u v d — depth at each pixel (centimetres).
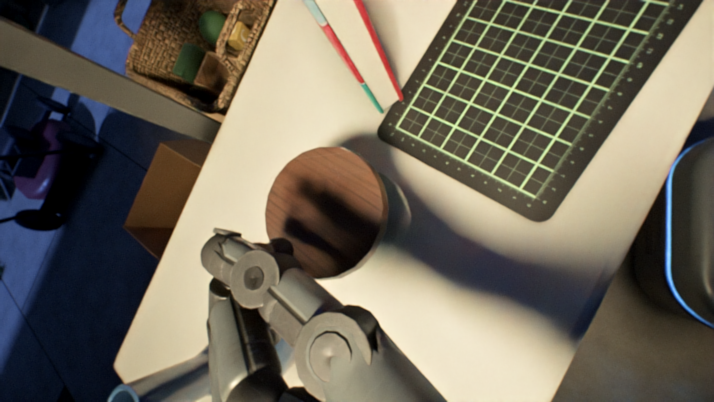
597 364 75.5
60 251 184.8
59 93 218.2
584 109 22.6
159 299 38.4
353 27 18.1
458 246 25.0
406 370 7.5
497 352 22.7
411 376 7.4
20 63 22.9
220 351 8.8
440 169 26.3
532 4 25.3
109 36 201.4
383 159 28.9
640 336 73.1
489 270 23.8
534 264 22.6
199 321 35.1
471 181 25.1
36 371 175.4
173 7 56.5
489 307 23.4
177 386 17.3
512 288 23.0
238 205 35.5
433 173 26.7
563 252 22.0
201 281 36.0
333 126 31.8
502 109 25.0
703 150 56.4
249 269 9.1
